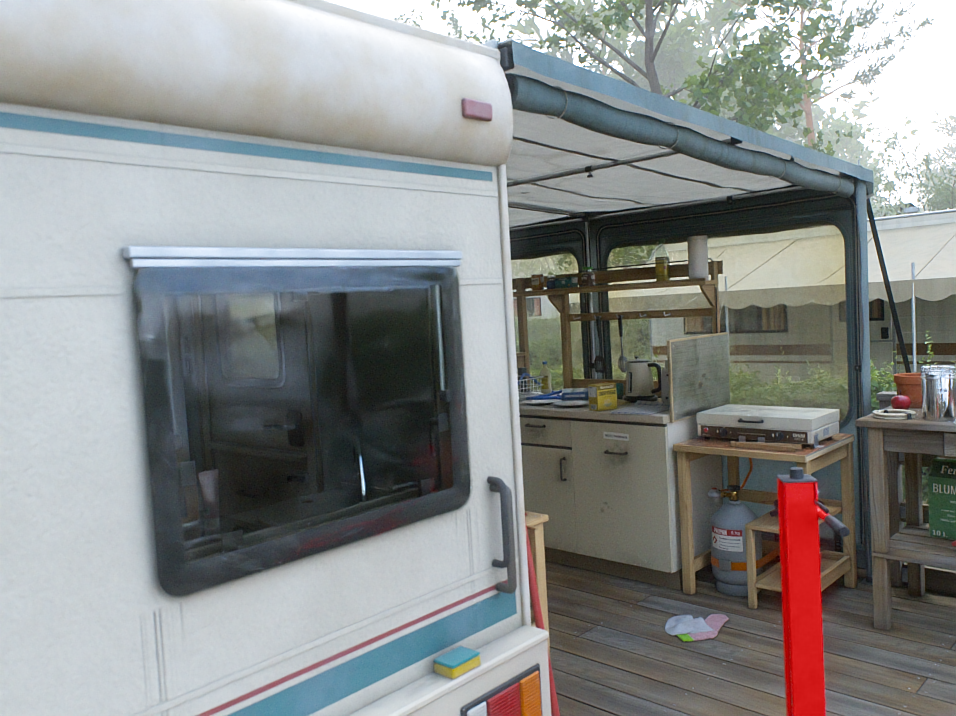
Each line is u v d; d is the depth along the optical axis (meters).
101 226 1.258
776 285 7.392
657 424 3.801
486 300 1.898
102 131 1.258
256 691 1.459
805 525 1.717
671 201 4.257
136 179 1.297
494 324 1.919
